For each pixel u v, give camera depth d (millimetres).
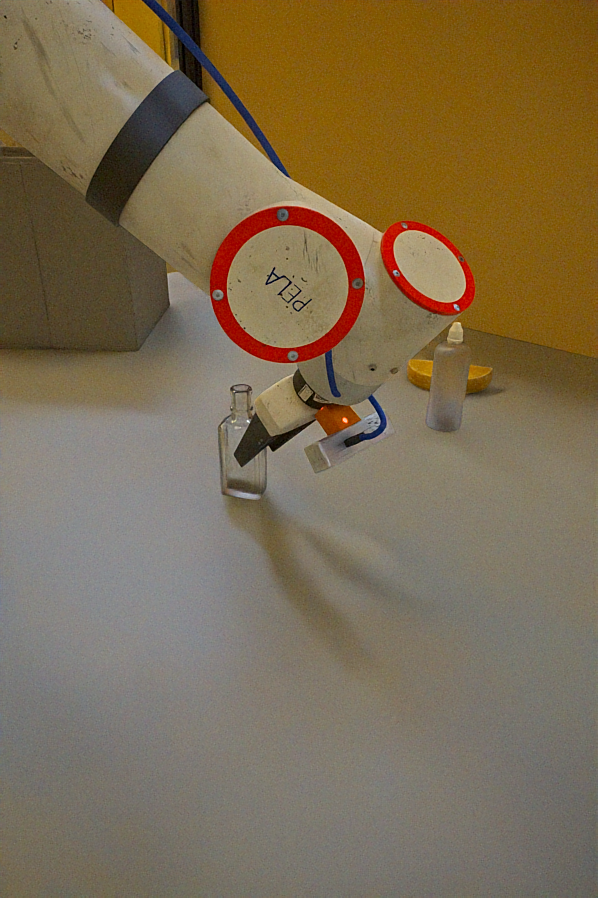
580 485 752
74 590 574
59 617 543
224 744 436
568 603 569
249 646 517
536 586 589
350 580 592
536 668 501
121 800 400
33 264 1075
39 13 263
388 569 607
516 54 1065
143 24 1968
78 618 542
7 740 436
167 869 364
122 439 839
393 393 993
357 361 478
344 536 654
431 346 1200
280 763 424
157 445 826
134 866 365
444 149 1206
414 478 761
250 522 674
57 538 643
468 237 1236
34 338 1139
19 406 928
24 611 549
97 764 421
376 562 617
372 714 460
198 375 1048
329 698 472
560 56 1023
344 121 1328
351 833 384
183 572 599
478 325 1289
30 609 551
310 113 1376
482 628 539
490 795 406
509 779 416
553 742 442
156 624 537
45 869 363
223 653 510
